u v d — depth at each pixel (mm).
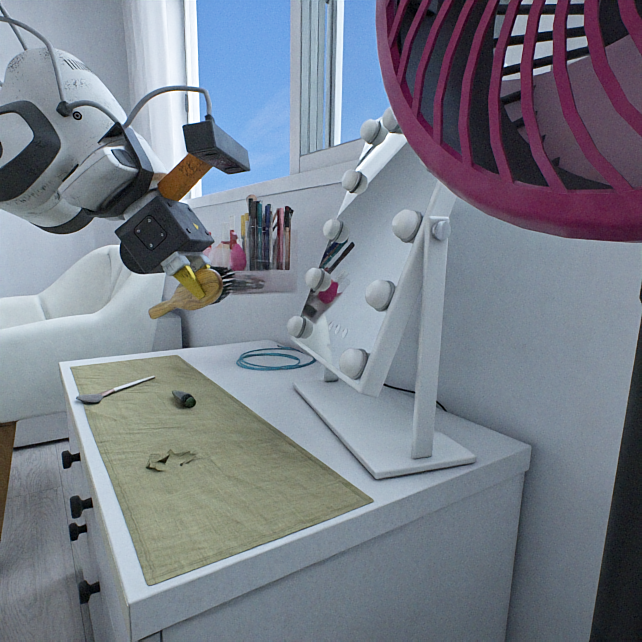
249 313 1489
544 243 626
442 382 807
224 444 621
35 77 451
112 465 555
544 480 656
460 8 265
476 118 264
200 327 1933
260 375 953
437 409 773
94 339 1128
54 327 1058
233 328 1619
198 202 1804
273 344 1248
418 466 548
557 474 638
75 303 1536
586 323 587
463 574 605
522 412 677
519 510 658
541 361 645
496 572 653
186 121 2230
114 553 401
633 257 535
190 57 2157
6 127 436
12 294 2082
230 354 1127
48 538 1227
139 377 917
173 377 920
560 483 636
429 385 546
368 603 508
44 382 1066
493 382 716
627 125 216
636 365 256
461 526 583
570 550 631
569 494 626
